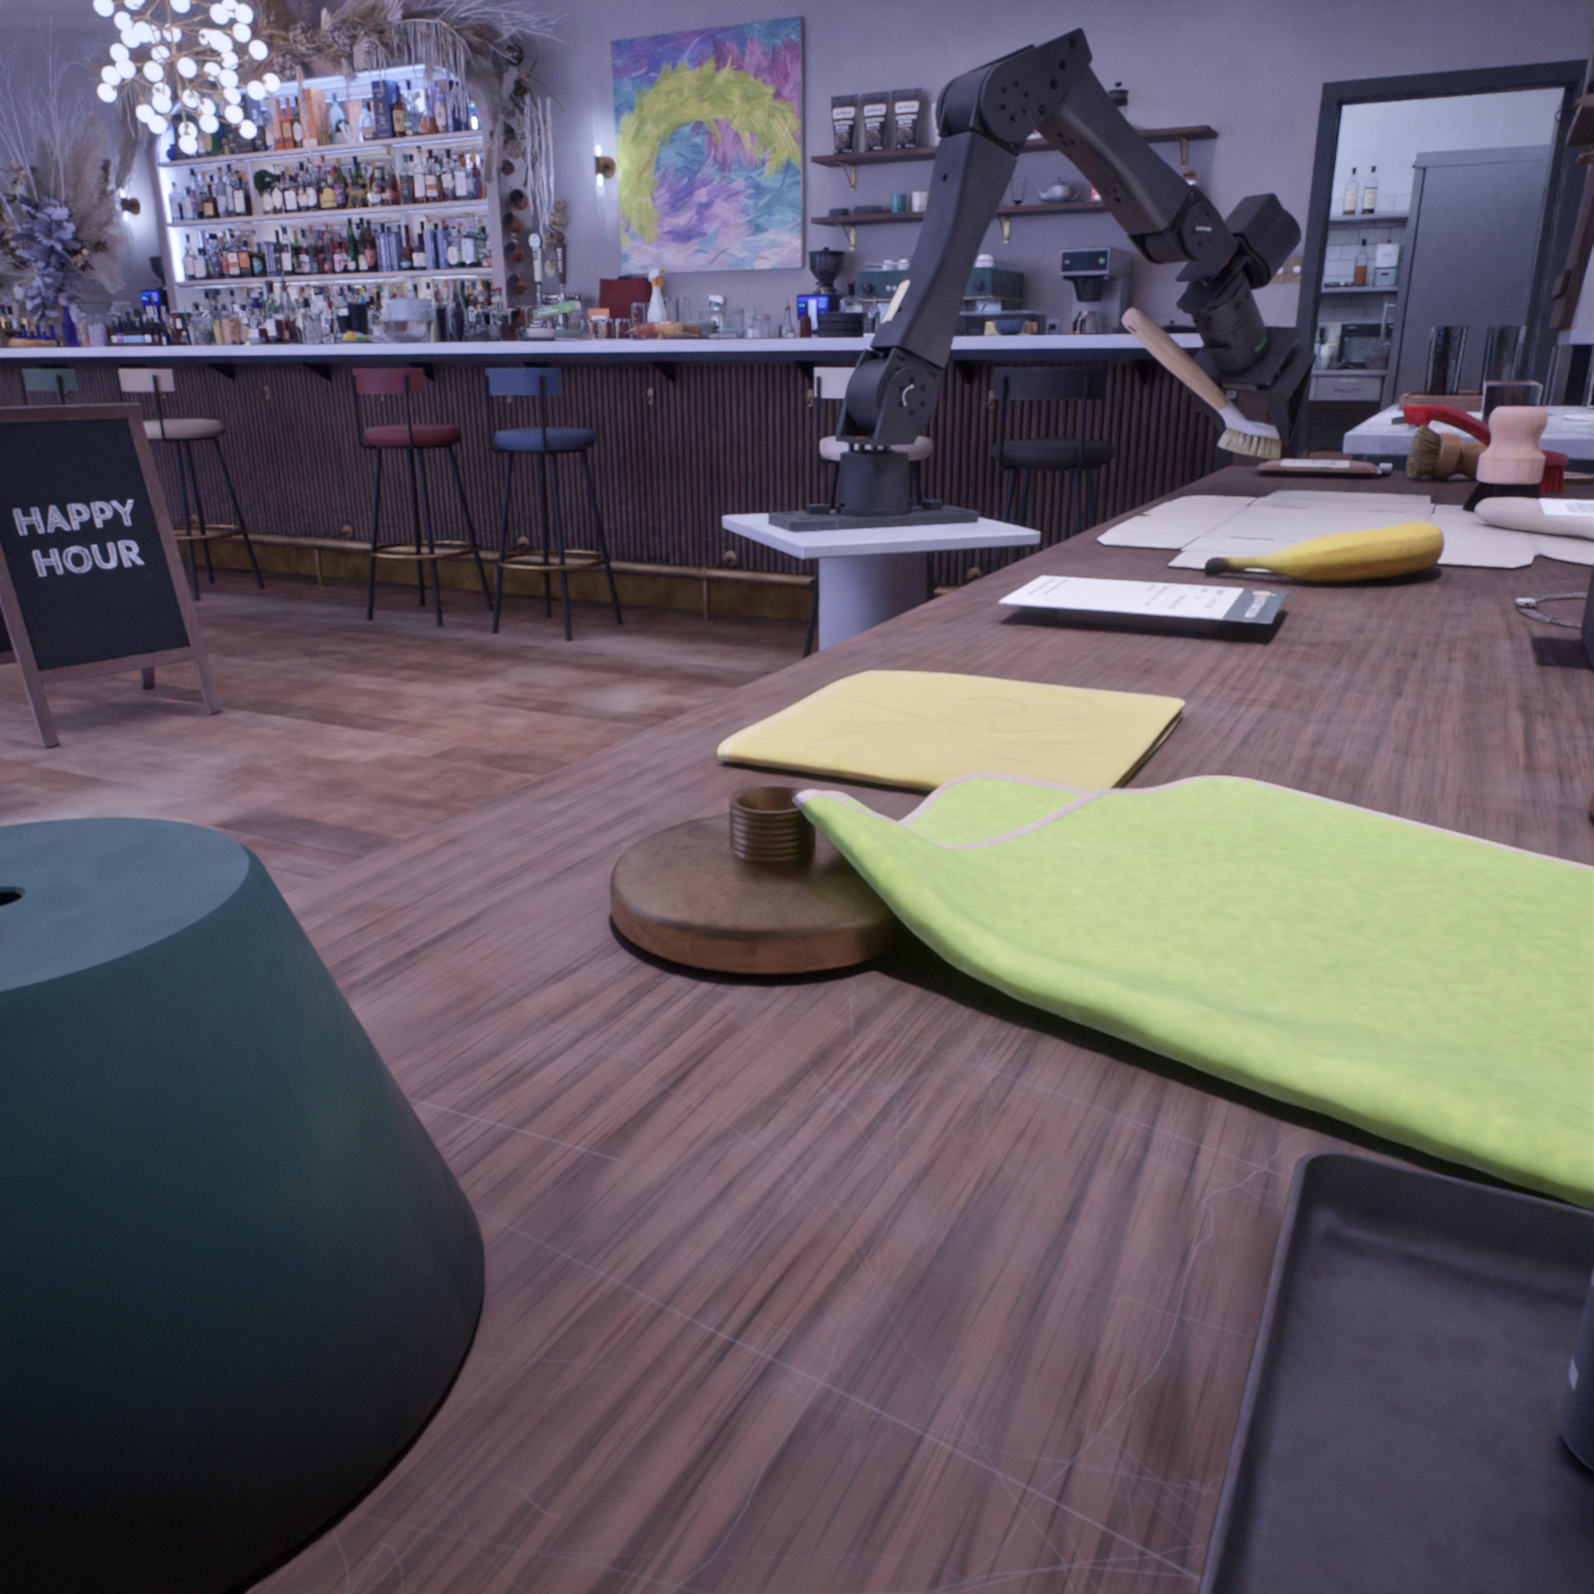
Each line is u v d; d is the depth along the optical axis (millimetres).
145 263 9289
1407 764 497
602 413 5332
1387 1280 218
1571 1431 180
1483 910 361
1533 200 6562
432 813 3018
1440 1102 252
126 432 3734
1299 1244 223
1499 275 6718
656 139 7211
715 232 7215
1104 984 295
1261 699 591
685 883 340
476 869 400
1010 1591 166
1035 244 6510
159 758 3447
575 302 7263
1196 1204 241
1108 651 689
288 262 8344
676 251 7355
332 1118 188
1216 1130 263
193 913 178
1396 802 455
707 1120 268
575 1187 247
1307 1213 230
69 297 8322
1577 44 5324
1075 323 6144
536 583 5751
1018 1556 170
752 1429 191
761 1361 204
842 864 349
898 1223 236
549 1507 178
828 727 519
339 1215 185
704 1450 187
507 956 342
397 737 3626
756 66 6839
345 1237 185
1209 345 1355
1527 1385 195
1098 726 519
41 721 3531
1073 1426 191
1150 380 4332
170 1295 163
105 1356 159
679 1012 312
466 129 7490
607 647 4734
